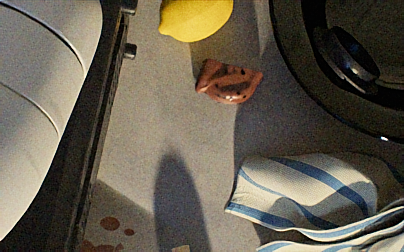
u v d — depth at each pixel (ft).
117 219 3.353
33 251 2.803
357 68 3.260
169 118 3.440
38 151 1.311
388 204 3.398
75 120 2.887
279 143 3.458
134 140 3.413
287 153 3.453
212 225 3.378
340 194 3.292
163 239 3.353
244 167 3.376
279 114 3.479
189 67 3.484
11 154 1.275
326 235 3.248
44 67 1.314
